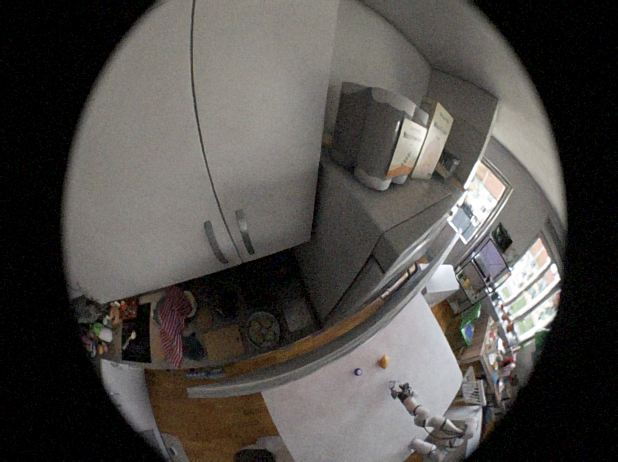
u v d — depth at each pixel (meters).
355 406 0.539
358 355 0.791
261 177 0.343
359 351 0.810
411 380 0.607
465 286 1.348
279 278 1.003
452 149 0.696
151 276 0.299
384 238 0.260
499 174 0.785
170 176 0.207
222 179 0.292
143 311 0.537
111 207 0.108
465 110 0.461
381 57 0.446
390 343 0.835
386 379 0.651
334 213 0.419
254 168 0.318
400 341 0.837
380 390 0.601
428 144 0.369
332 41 0.174
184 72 0.103
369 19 0.271
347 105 0.309
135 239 0.202
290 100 0.249
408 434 0.284
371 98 0.248
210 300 0.660
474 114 0.407
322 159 0.433
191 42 0.073
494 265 0.979
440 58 0.331
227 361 0.607
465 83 0.349
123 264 0.189
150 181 0.176
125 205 0.144
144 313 0.533
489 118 0.305
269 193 0.386
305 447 0.321
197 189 0.268
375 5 0.186
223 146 0.246
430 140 0.359
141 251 0.232
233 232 0.406
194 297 0.814
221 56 0.124
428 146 0.376
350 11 0.239
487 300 1.041
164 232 0.265
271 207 0.420
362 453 0.260
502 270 0.810
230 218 0.371
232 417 0.673
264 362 1.241
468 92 0.366
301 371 0.251
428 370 0.626
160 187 0.201
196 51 0.089
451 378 0.497
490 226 1.048
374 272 0.306
